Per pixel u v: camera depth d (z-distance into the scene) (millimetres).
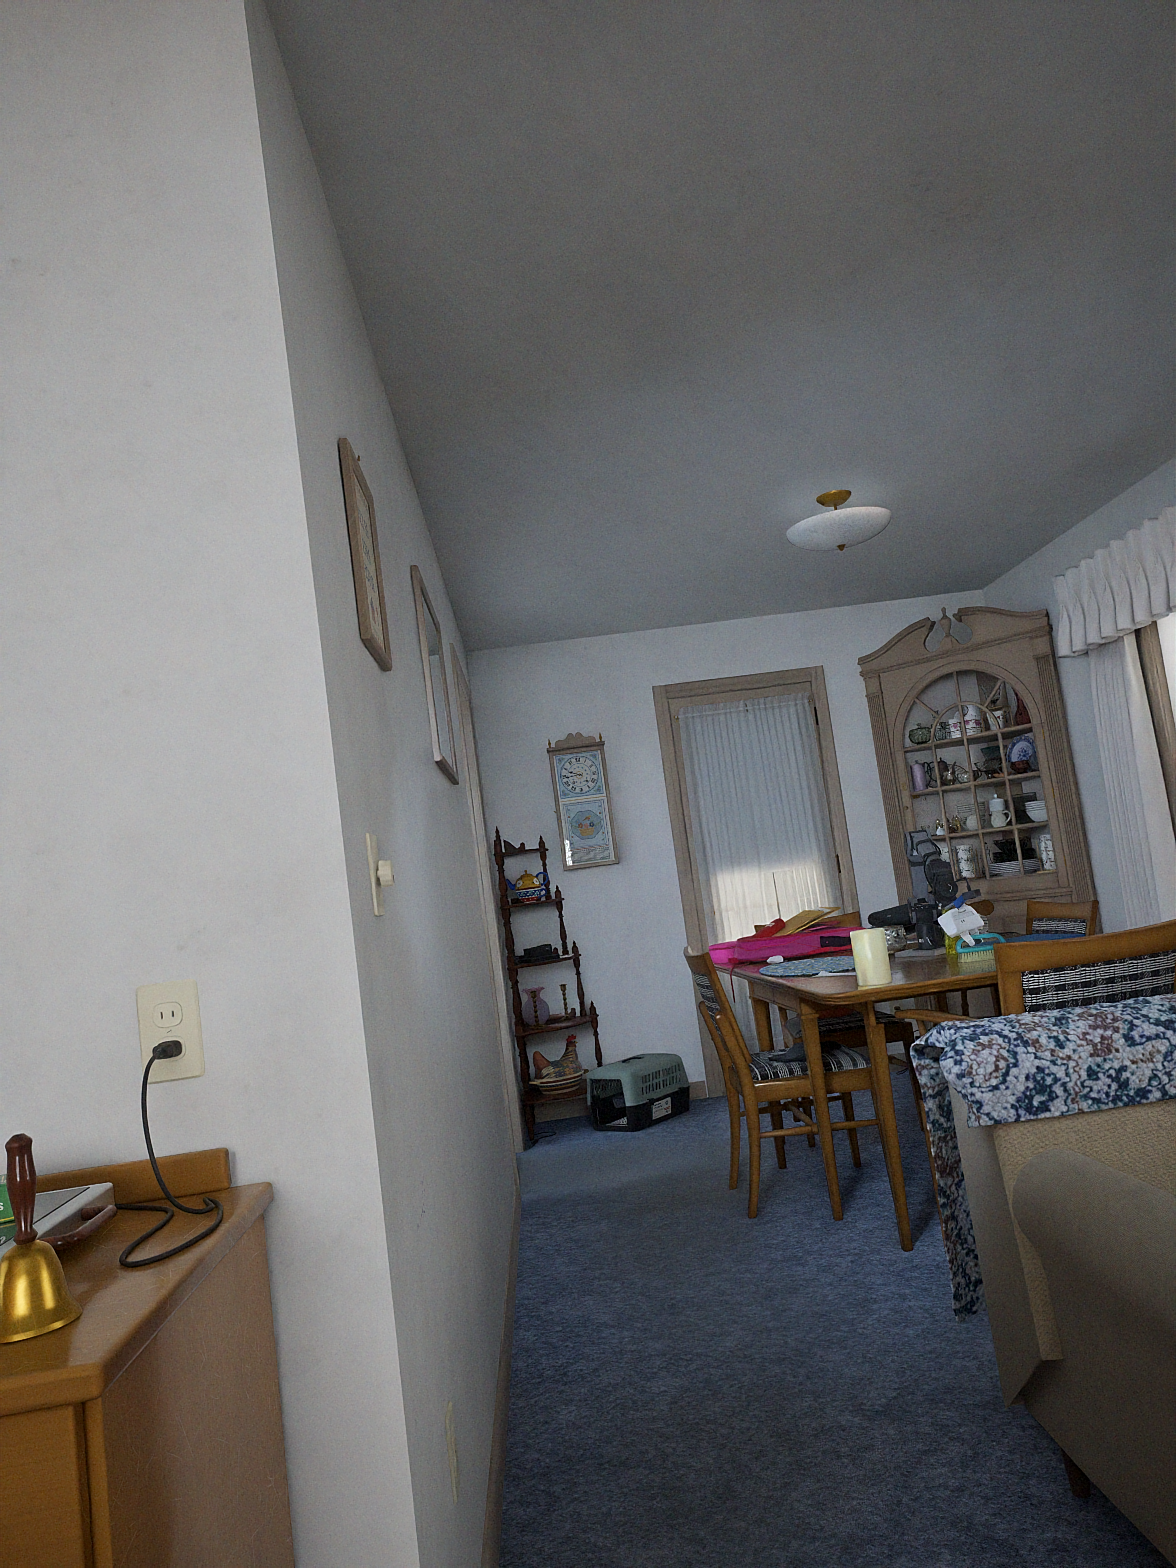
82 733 1372
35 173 1434
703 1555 1946
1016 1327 1943
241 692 1385
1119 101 2147
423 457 3345
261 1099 1342
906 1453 2184
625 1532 2043
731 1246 3480
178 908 1358
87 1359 820
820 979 3592
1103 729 4792
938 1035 2047
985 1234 2030
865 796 5999
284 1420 1310
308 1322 1321
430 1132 1877
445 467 3442
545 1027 5497
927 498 4392
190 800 1370
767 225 2382
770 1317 2903
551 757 5852
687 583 5177
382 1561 1301
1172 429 3995
